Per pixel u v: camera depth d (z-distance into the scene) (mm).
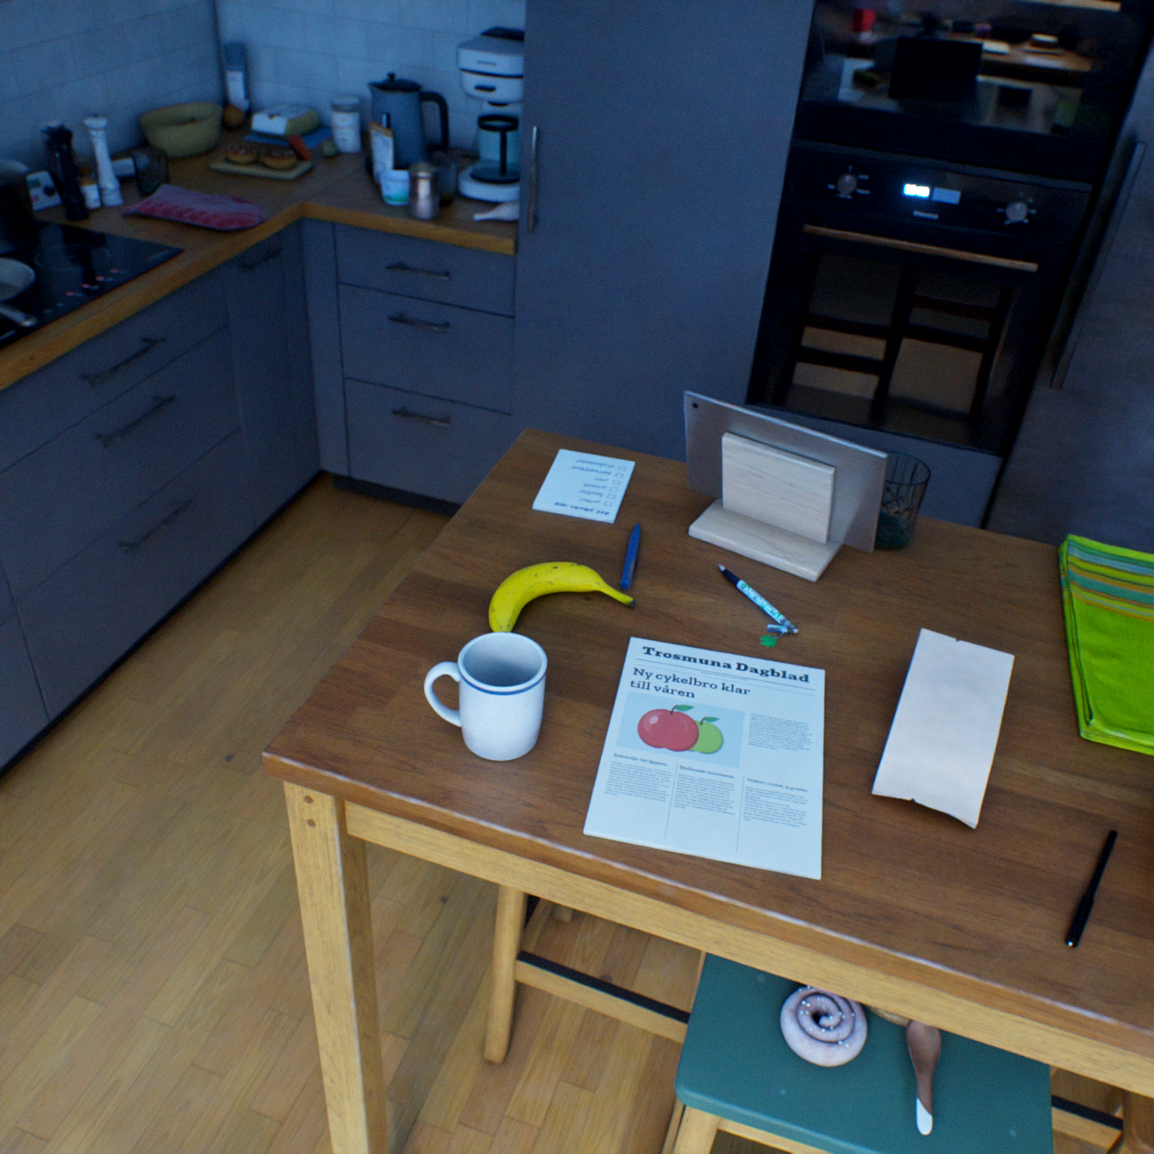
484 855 1069
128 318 2291
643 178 2449
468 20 2972
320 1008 1304
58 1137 1776
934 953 915
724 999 1194
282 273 2803
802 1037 1132
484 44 2689
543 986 1772
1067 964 914
